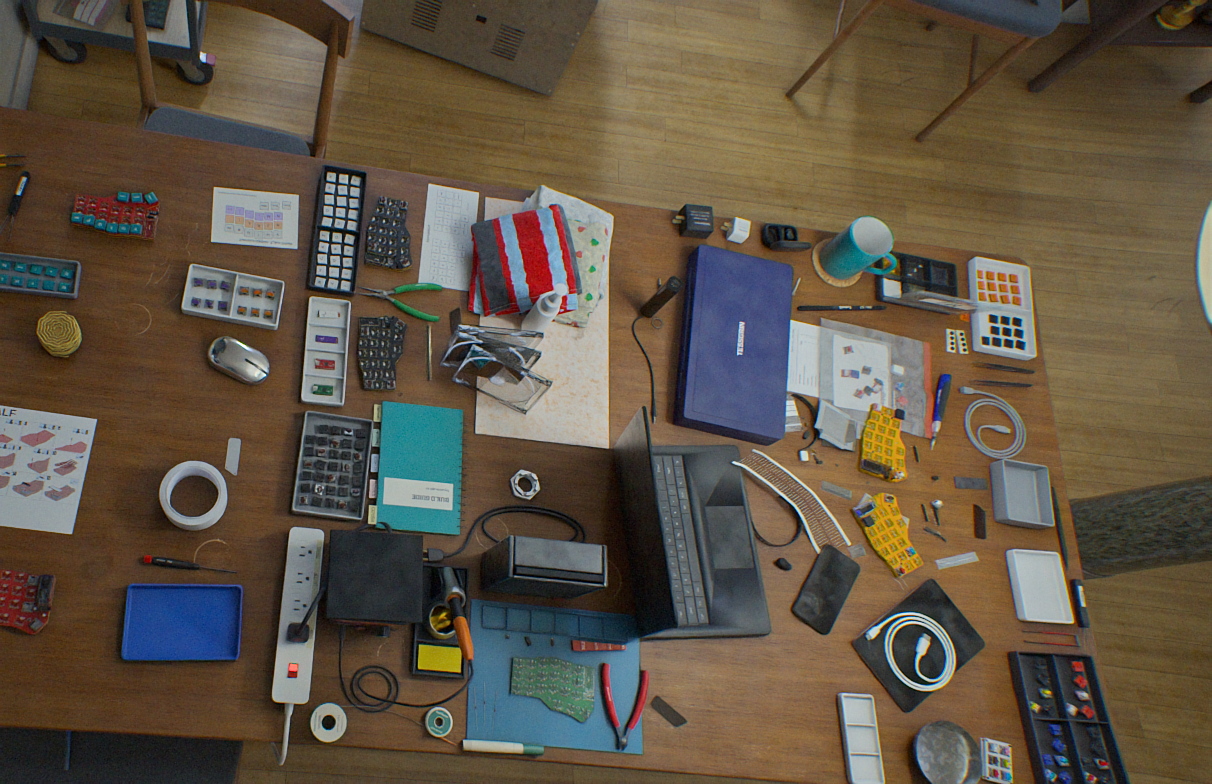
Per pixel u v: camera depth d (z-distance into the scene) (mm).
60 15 2275
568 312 1540
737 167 2655
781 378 1551
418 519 1413
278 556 1374
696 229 1629
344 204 1559
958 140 2806
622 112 2650
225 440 1414
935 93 2847
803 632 1469
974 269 1710
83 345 1423
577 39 2387
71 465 1366
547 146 2577
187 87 2451
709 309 1569
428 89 2571
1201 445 2604
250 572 1360
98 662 1292
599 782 2088
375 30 2559
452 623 1377
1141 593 2444
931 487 1582
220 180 1544
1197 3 2703
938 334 1676
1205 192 2866
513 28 2567
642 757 1372
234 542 1370
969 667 1495
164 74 2452
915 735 1448
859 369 1629
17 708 1260
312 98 2503
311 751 2010
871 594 1507
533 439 1492
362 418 1460
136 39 1781
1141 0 2613
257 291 1479
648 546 1313
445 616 1359
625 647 1406
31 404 1384
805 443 1570
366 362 1481
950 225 2709
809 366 1615
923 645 1478
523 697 1367
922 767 1424
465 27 2455
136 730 1274
